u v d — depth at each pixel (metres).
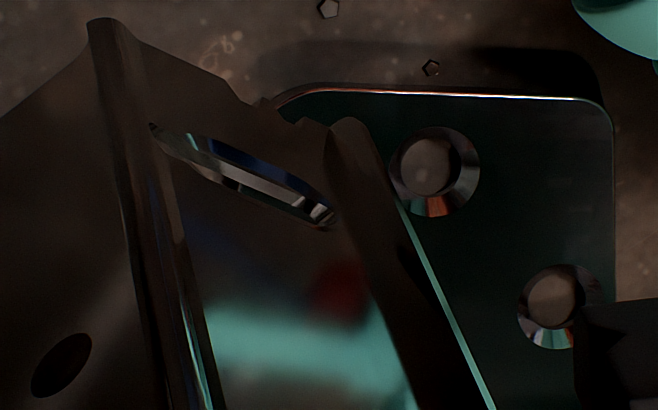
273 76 0.189
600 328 0.094
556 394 0.200
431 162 0.194
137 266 0.108
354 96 0.187
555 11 0.192
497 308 0.196
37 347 0.108
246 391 0.101
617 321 0.095
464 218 0.193
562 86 0.194
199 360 0.100
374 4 0.188
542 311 0.201
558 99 0.191
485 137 0.191
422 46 0.190
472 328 0.196
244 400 0.100
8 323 0.113
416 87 0.189
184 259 0.111
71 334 0.107
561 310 0.201
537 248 0.195
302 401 0.104
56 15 0.183
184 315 0.103
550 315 0.201
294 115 0.186
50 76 0.185
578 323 0.099
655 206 0.200
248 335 0.108
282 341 0.109
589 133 0.192
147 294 0.105
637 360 0.089
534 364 0.199
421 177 0.194
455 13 0.190
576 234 0.195
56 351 0.107
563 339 0.199
